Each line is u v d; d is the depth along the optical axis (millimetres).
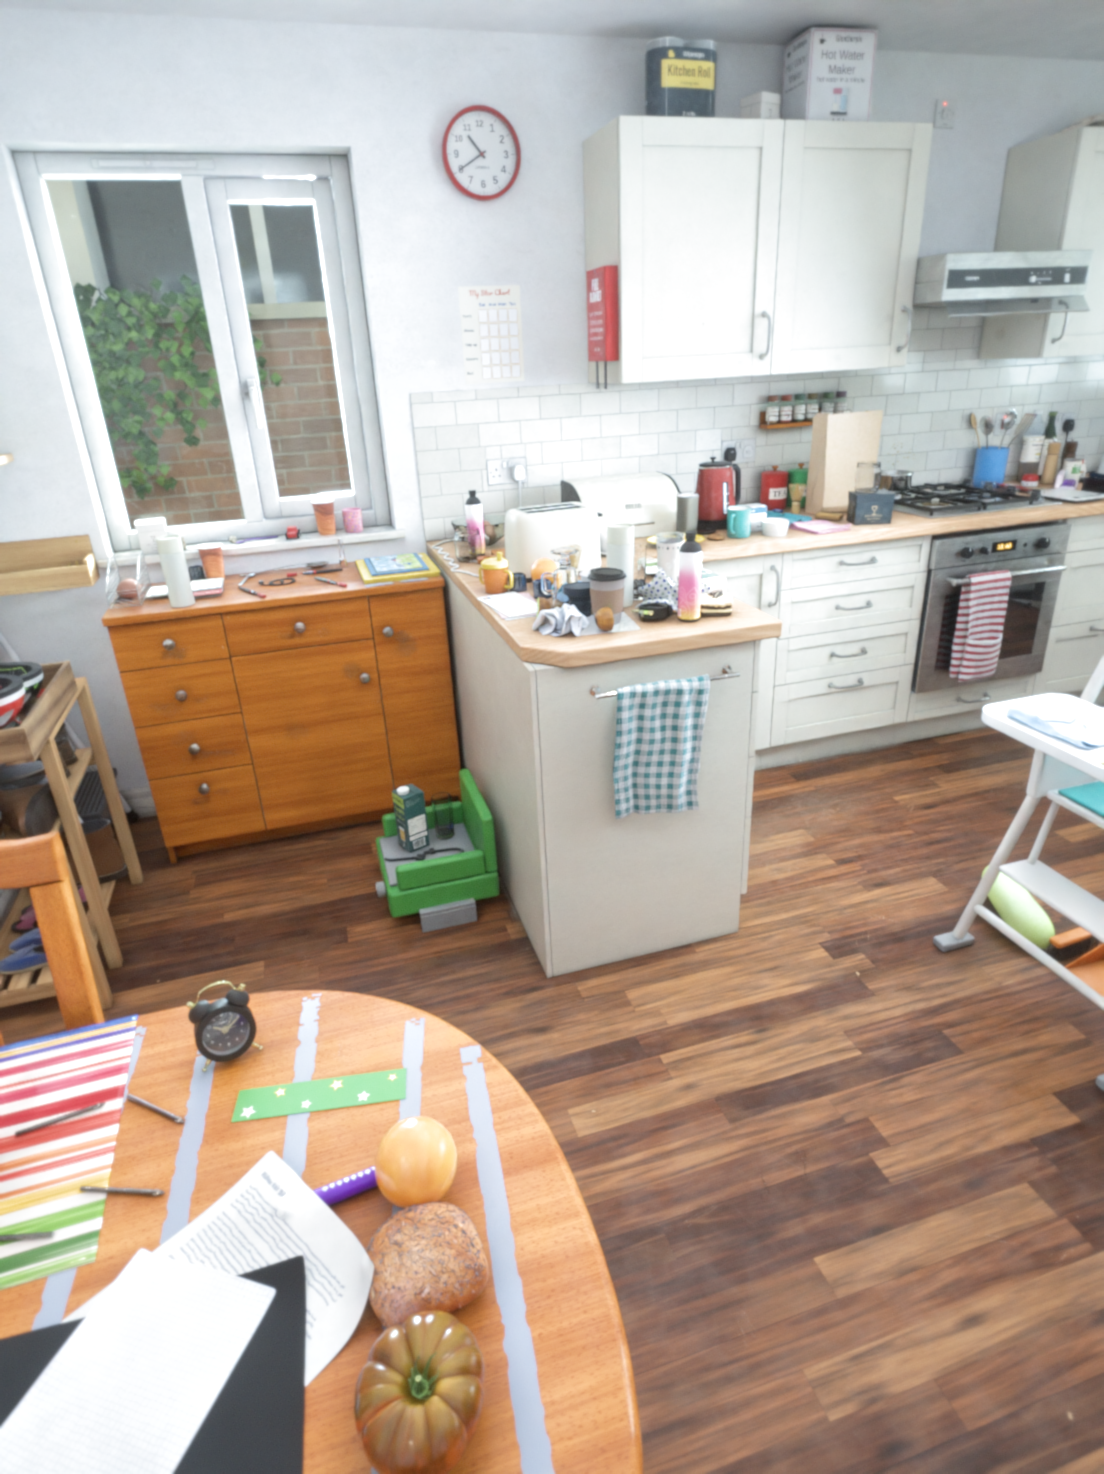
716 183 2594
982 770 3169
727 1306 1444
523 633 1995
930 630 3134
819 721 3188
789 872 2618
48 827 2076
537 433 3035
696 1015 2076
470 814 2563
